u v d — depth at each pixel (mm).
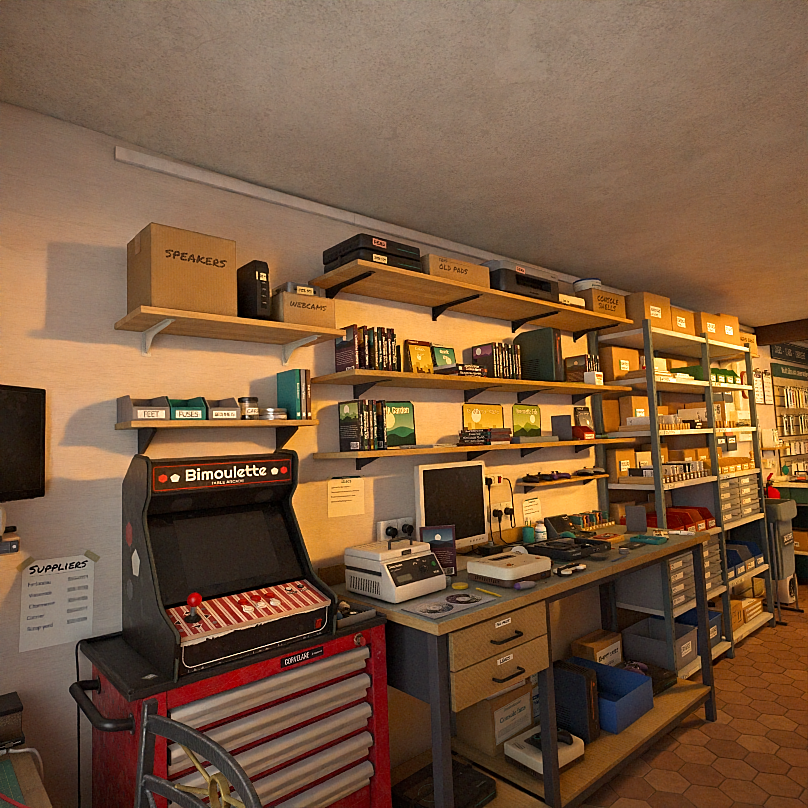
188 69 1435
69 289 1631
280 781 1431
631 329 3274
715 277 3558
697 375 3754
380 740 1636
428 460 2493
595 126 1761
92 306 1666
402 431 2404
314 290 1942
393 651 1835
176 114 1624
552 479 2932
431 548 2138
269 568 1605
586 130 1782
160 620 1340
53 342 1593
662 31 1356
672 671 2824
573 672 2325
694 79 1546
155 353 1772
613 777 2344
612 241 2816
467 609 1715
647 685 2548
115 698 1394
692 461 3599
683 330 3543
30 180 1589
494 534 2684
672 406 4059
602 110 1676
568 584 2015
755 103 1673
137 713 1261
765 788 2230
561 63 1457
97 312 1674
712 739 2599
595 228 2629
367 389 2200
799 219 2623
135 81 1480
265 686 1427
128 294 1682
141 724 879
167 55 1384
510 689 2351
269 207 2083
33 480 1488
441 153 1886
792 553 4280
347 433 2130
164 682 1267
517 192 2210
